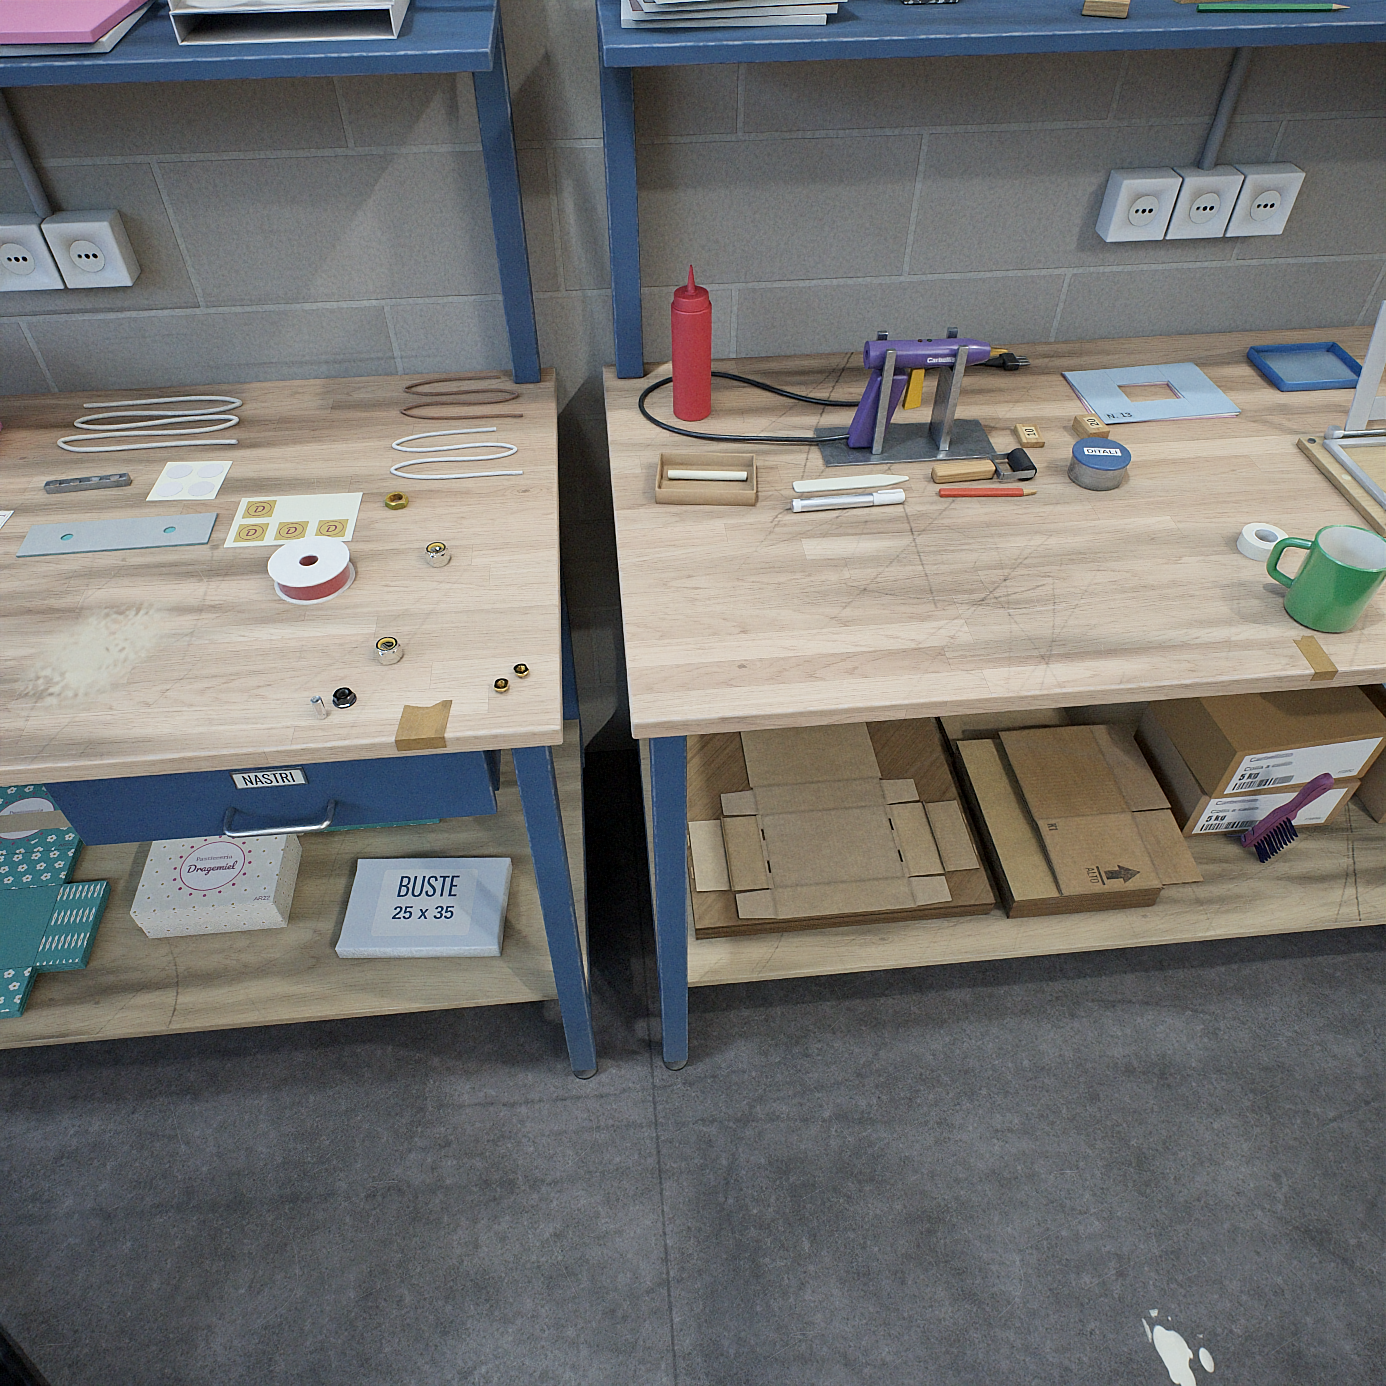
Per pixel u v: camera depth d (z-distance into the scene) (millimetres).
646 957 1854
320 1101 1674
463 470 1346
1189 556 1216
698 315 1319
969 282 1528
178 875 1670
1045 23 1063
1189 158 1430
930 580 1187
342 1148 1622
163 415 1442
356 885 1715
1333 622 1108
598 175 1371
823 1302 1470
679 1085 1690
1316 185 1474
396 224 1391
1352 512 1275
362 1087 1690
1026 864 1705
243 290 1434
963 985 1813
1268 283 1575
